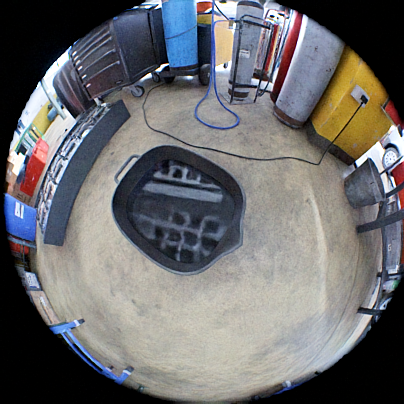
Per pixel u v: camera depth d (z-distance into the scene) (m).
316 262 0.370
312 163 0.516
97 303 0.285
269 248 0.399
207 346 0.262
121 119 0.577
